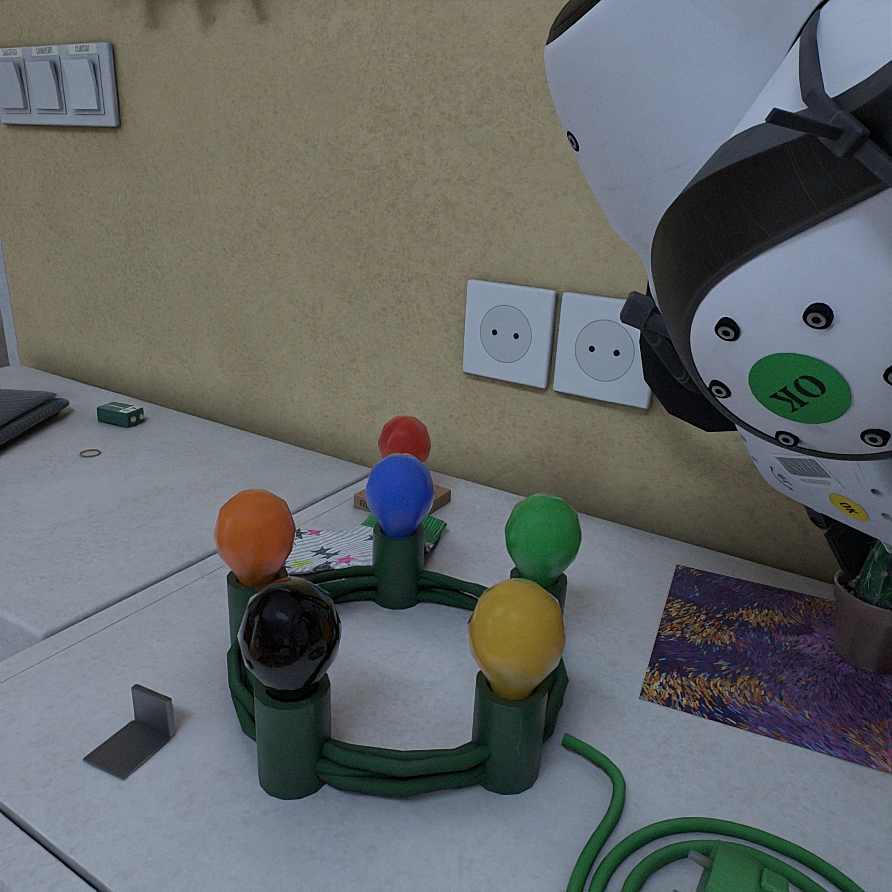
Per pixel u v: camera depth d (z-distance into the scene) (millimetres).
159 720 364
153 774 343
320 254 734
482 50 591
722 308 176
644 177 264
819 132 135
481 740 339
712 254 173
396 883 297
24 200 966
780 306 165
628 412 610
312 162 708
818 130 134
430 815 330
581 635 465
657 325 312
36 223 966
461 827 324
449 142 628
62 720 373
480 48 592
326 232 722
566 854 314
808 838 328
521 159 599
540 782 351
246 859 304
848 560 442
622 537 595
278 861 304
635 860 313
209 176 783
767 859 310
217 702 391
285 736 321
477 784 348
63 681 401
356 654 435
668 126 248
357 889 294
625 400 599
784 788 355
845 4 196
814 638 474
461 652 442
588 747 360
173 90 777
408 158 653
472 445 700
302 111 698
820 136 136
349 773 331
